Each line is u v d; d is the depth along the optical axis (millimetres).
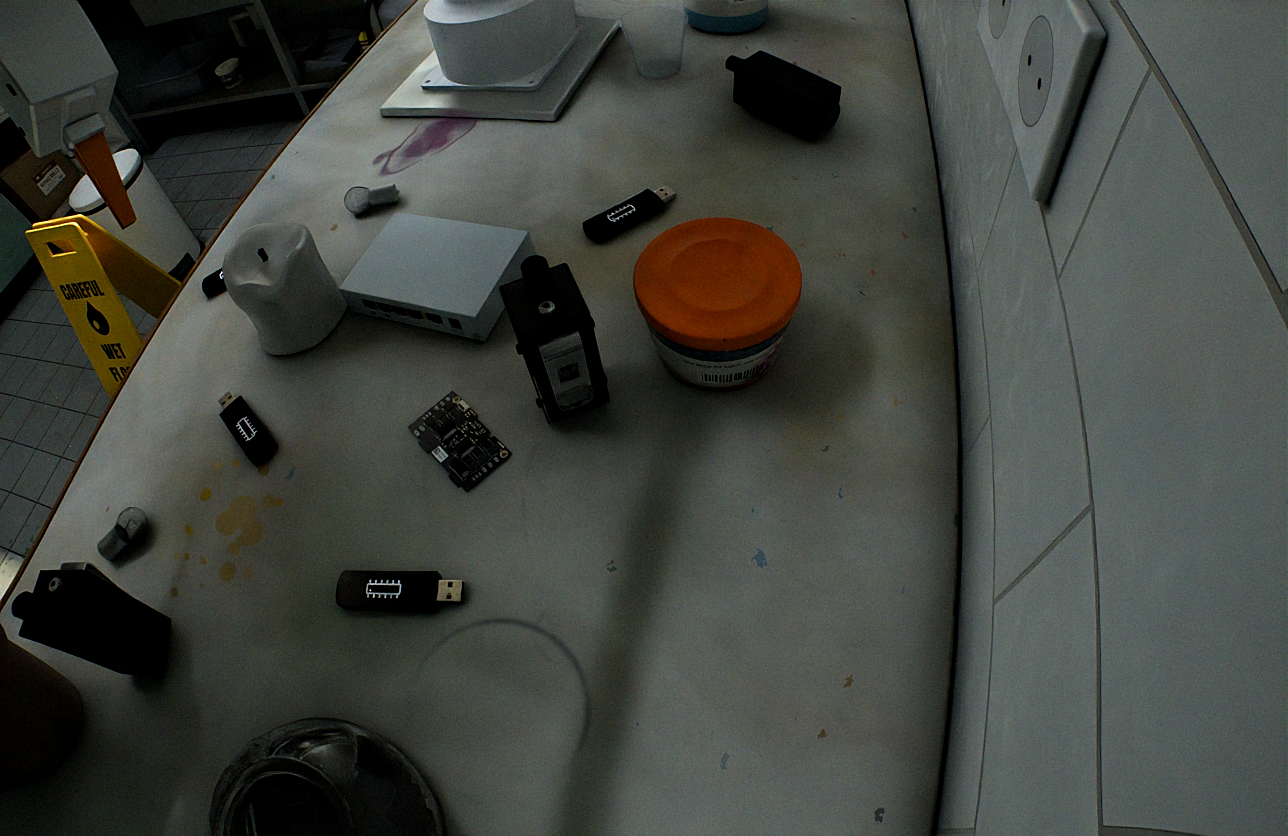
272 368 473
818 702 313
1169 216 155
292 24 2520
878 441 385
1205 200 138
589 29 664
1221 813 109
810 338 429
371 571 370
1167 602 139
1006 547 275
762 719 313
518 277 479
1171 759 125
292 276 427
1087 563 191
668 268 392
